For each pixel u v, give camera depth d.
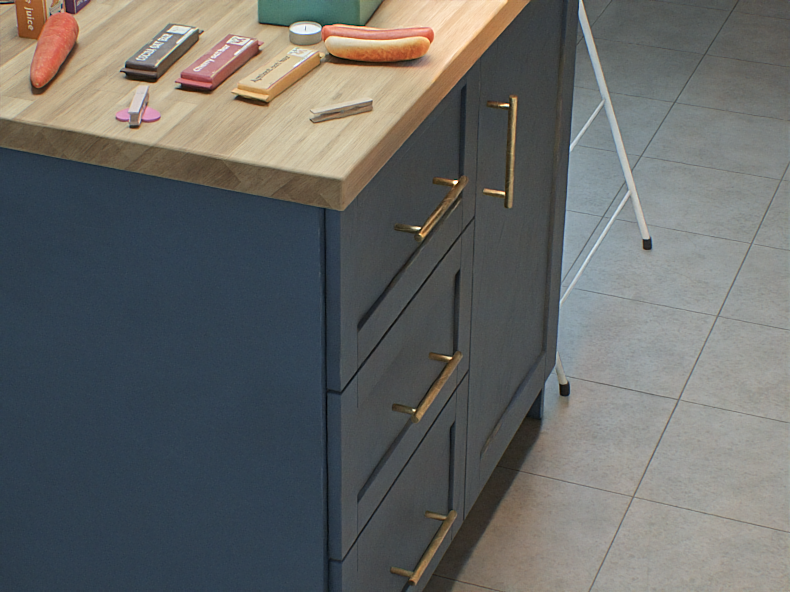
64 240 2.114
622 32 4.604
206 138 1.976
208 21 2.258
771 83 4.342
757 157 4.005
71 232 2.104
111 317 2.143
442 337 2.448
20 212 2.118
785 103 4.246
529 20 2.518
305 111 2.036
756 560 2.817
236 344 2.094
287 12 2.232
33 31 2.201
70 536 2.344
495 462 2.823
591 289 3.516
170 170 1.974
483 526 2.885
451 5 2.306
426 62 2.154
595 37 4.575
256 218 2.000
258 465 2.170
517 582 2.769
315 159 1.934
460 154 2.357
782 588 2.760
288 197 1.934
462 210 2.396
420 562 2.415
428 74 2.124
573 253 3.636
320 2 2.214
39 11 2.184
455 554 2.825
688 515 2.912
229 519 2.229
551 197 2.855
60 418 2.251
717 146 4.051
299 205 1.971
